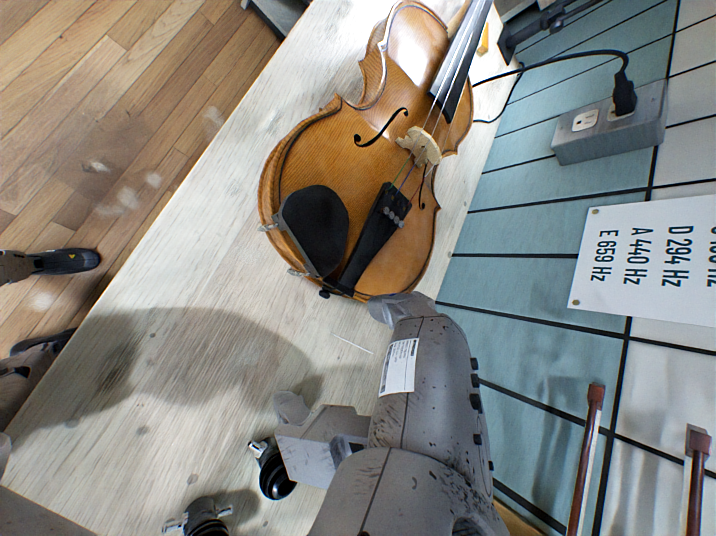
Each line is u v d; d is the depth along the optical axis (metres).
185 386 0.252
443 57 0.295
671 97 0.365
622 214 0.337
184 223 0.247
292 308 0.312
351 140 0.252
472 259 0.470
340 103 0.251
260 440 0.296
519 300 0.379
